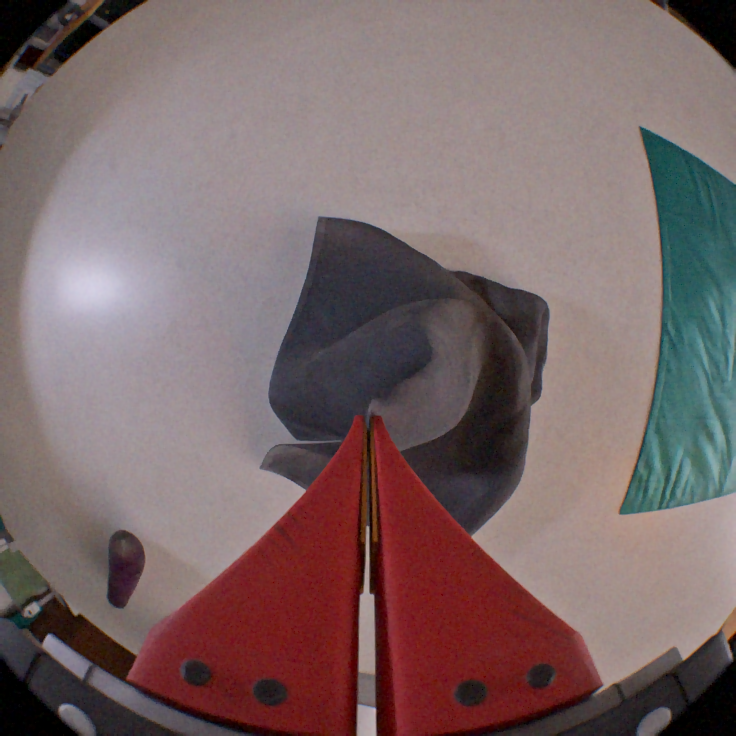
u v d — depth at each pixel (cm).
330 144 20.1
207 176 21.7
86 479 28.2
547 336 19.3
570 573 21.1
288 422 20.2
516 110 17.7
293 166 20.7
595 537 20.4
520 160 18.3
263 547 5.5
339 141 20.0
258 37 19.4
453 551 5.6
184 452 24.7
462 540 5.9
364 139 19.7
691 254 16.5
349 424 17.3
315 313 21.4
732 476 17.1
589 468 20.0
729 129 11.6
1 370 31.3
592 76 15.7
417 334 13.3
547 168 18.1
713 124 12.5
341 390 16.3
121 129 22.5
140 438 25.5
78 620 113.2
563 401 19.9
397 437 14.1
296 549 5.5
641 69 13.9
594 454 19.9
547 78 16.7
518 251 19.2
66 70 23.7
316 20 18.4
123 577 24.2
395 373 14.2
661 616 19.8
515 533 21.4
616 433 19.4
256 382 22.8
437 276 18.6
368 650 24.9
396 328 14.4
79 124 23.6
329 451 15.5
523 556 21.5
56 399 27.7
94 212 23.9
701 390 17.5
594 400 19.5
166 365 24.0
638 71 14.1
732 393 16.7
